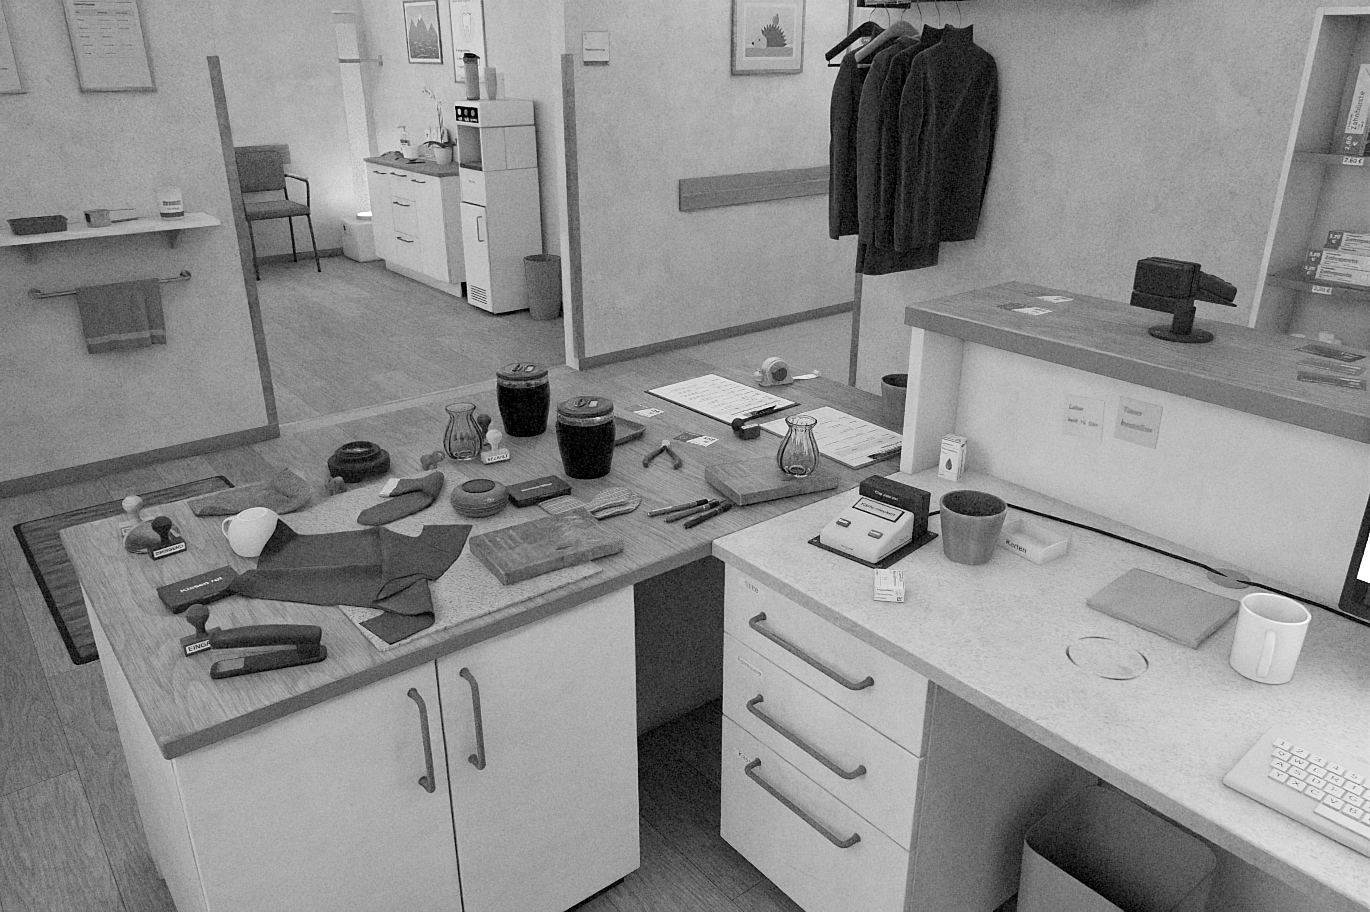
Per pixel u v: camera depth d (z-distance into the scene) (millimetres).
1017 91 3486
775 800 1804
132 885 1976
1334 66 2639
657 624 2326
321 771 1408
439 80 6814
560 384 4904
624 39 4713
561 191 4847
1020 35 3428
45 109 3413
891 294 4144
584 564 1642
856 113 3519
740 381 2554
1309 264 2719
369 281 7059
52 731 2421
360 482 1963
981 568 1639
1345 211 2781
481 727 1514
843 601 1541
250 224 6972
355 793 1454
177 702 1305
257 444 4167
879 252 3578
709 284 5488
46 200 3492
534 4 5699
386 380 4965
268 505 1829
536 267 5918
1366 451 1460
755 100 5307
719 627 2466
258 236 7528
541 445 2145
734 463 1974
